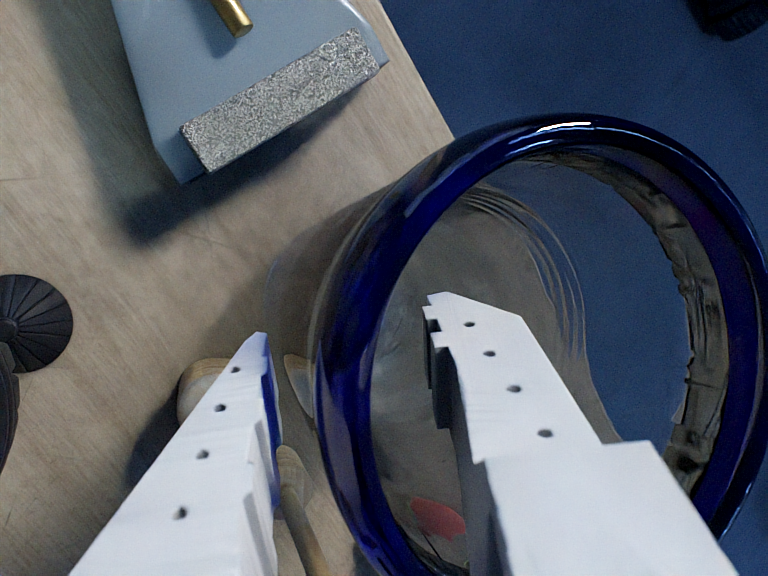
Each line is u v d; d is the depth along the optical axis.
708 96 1.403
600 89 1.307
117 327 0.215
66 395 0.212
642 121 1.349
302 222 0.234
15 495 0.209
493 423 0.078
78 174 0.208
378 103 0.240
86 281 0.211
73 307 0.210
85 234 0.210
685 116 1.386
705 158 1.413
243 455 0.079
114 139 0.211
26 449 0.209
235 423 0.085
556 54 1.266
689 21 1.369
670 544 0.051
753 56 1.436
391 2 1.143
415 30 1.163
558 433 0.076
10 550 0.210
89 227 0.210
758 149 1.463
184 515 0.072
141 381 0.219
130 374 0.218
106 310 0.214
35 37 0.201
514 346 0.095
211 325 0.226
